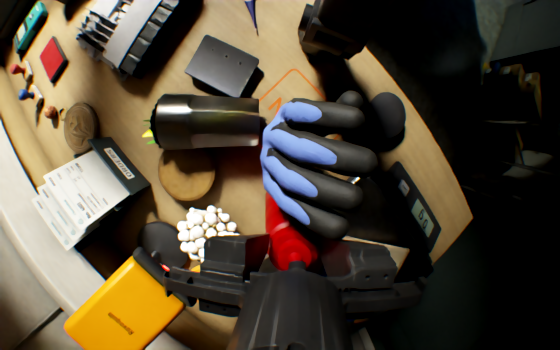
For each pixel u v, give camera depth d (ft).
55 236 0.926
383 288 0.347
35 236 0.810
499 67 2.835
